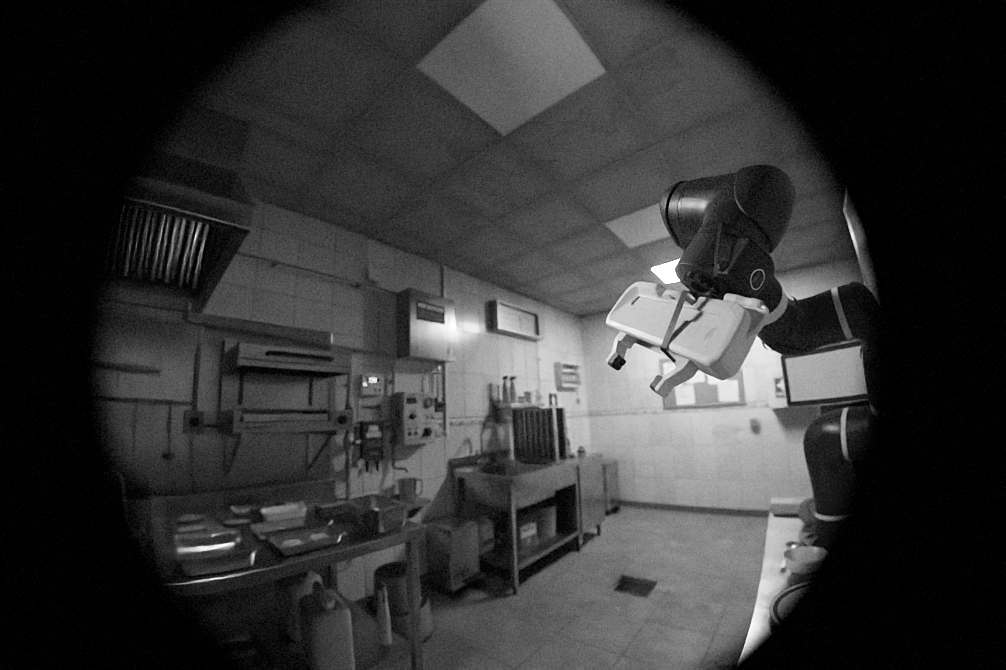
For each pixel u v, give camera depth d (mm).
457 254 3063
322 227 2416
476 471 3061
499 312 3721
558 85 1424
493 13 1096
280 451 2014
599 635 1840
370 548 1287
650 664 1518
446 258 3131
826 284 3247
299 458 2091
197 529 1229
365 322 2577
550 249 3034
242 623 1464
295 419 1678
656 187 2167
